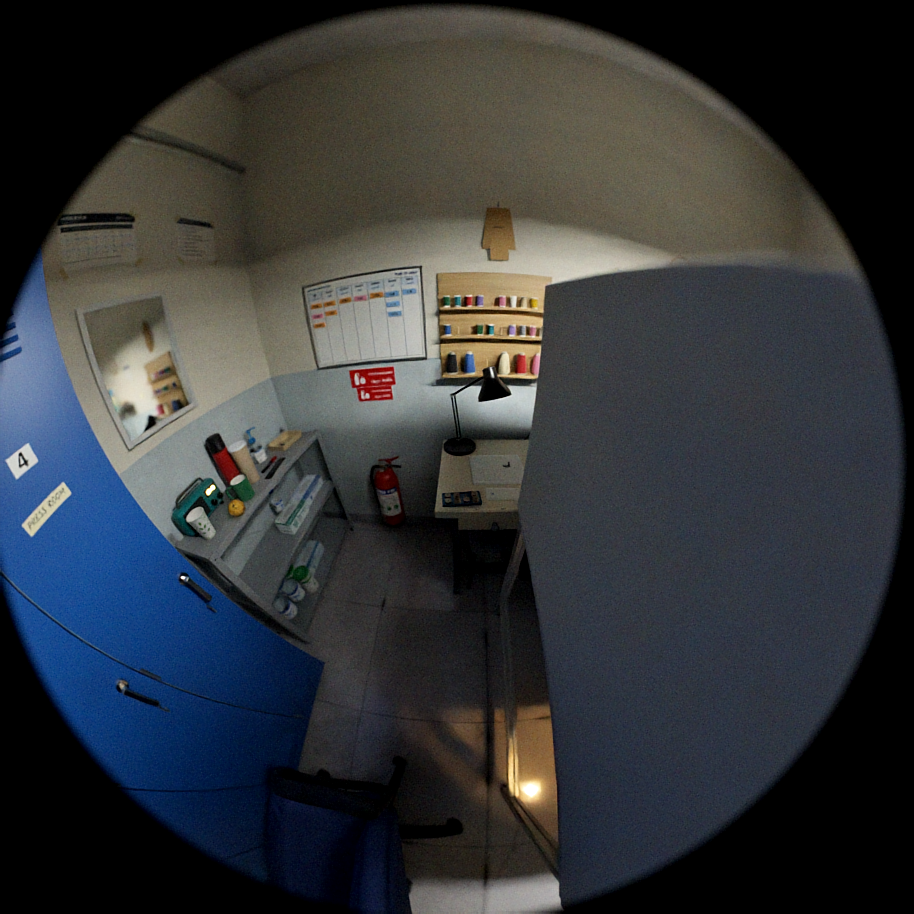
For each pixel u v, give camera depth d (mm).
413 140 515
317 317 992
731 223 434
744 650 59
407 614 1243
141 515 282
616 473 243
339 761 566
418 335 1057
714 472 112
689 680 90
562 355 382
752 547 75
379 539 1709
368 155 551
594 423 292
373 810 191
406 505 1708
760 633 53
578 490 343
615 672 181
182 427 658
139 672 171
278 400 1276
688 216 520
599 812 83
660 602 149
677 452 149
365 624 1182
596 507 286
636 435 205
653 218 592
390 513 1518
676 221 561
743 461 87
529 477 632
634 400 204
